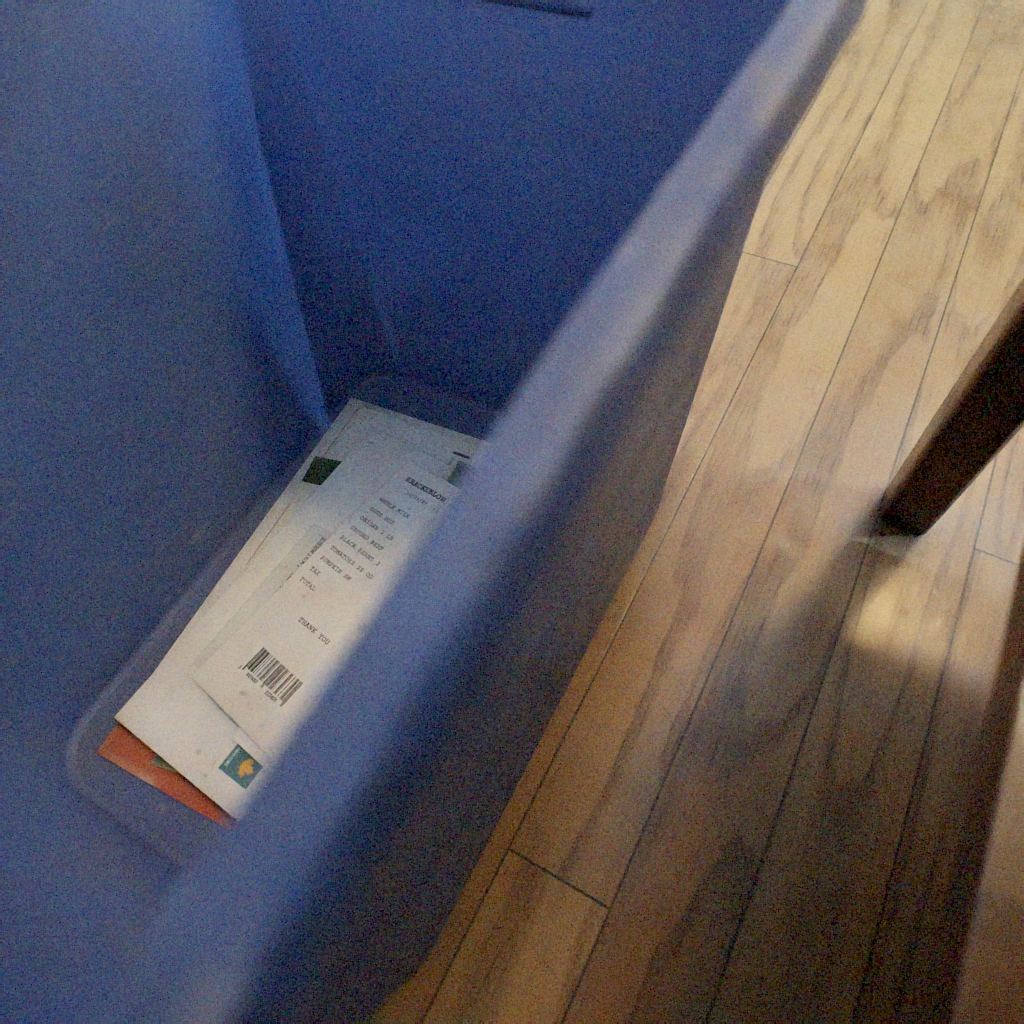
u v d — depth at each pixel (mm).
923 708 365
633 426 206
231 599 421
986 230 551
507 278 386
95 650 386
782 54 149
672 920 324
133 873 306
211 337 384
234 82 342
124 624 398
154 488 385
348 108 351
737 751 361
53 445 326
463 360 462
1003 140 610
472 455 467
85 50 280
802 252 553
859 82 674
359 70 330
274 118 363
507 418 102
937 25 721
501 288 394
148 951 70
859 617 393
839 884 326
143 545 391
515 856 344
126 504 372
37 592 344
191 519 416
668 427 292
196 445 400
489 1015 310
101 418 343
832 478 442
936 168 596
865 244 553
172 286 352
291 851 74
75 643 373
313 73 345
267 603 417
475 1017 310
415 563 91
